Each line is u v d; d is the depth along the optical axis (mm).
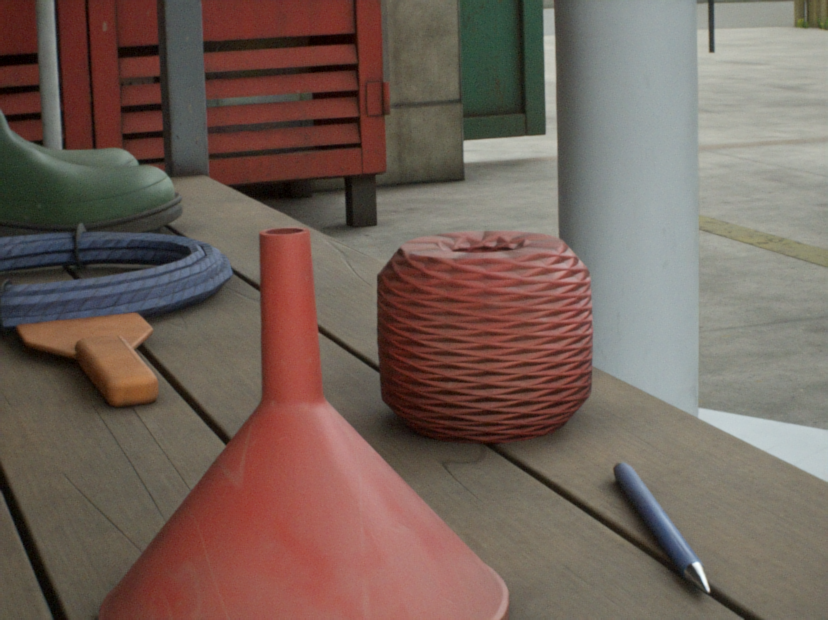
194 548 545
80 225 1253
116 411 859
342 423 565
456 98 3128
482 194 2979
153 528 680
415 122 3109
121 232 1253
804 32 8034
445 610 543
